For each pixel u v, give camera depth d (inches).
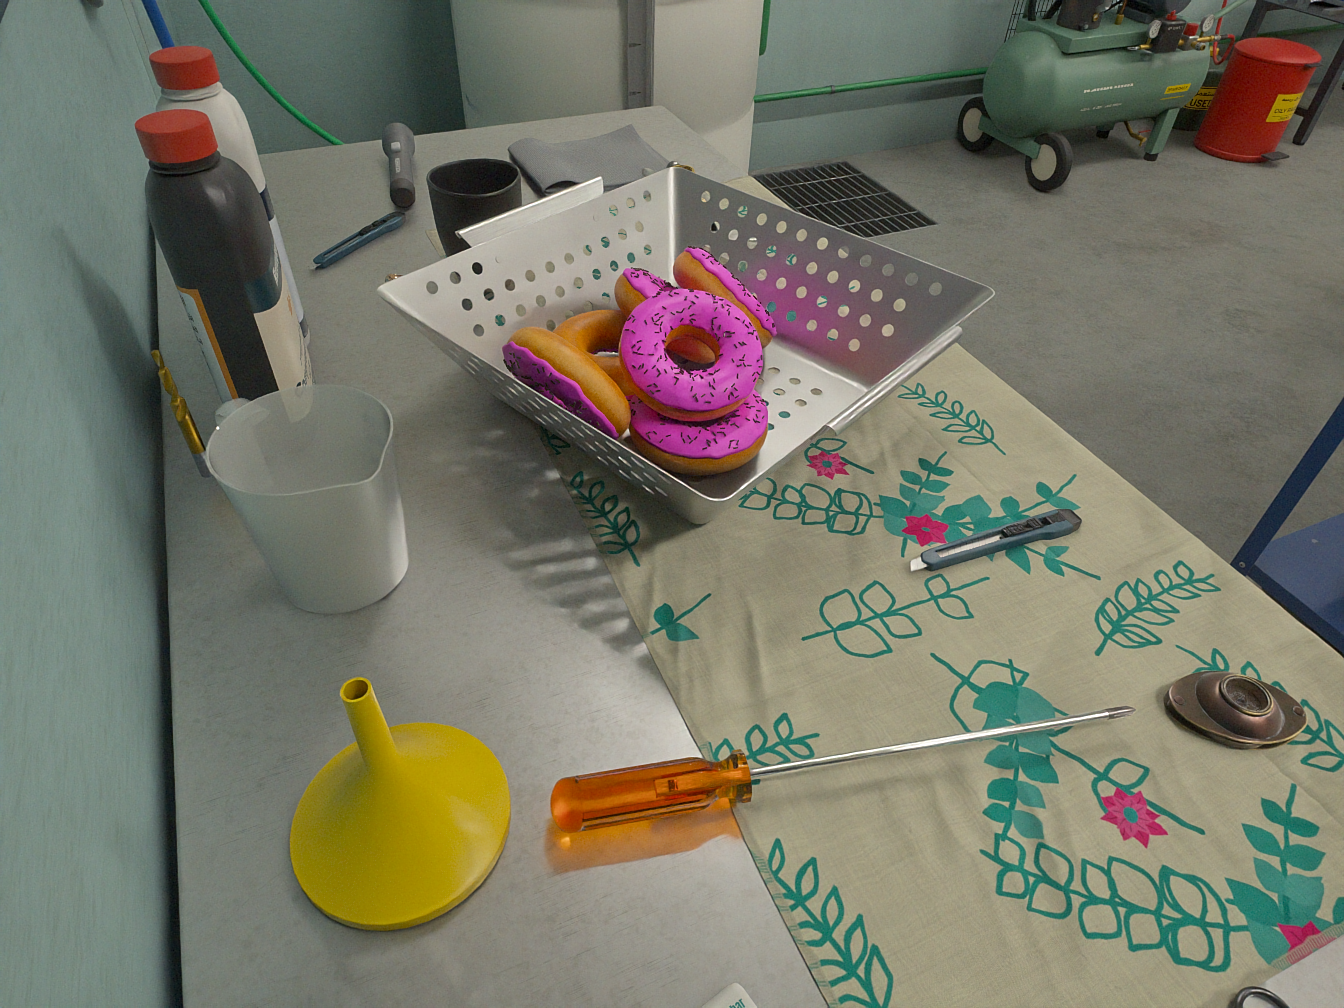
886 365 28.08
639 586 21.88
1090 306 102.28
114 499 20.95
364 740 14.66
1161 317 100.89
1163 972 15.52
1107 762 18.60
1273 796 18.11
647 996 15.02
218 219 20.23
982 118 132.10
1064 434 26.92
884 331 31.15
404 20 98.08
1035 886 16.59
